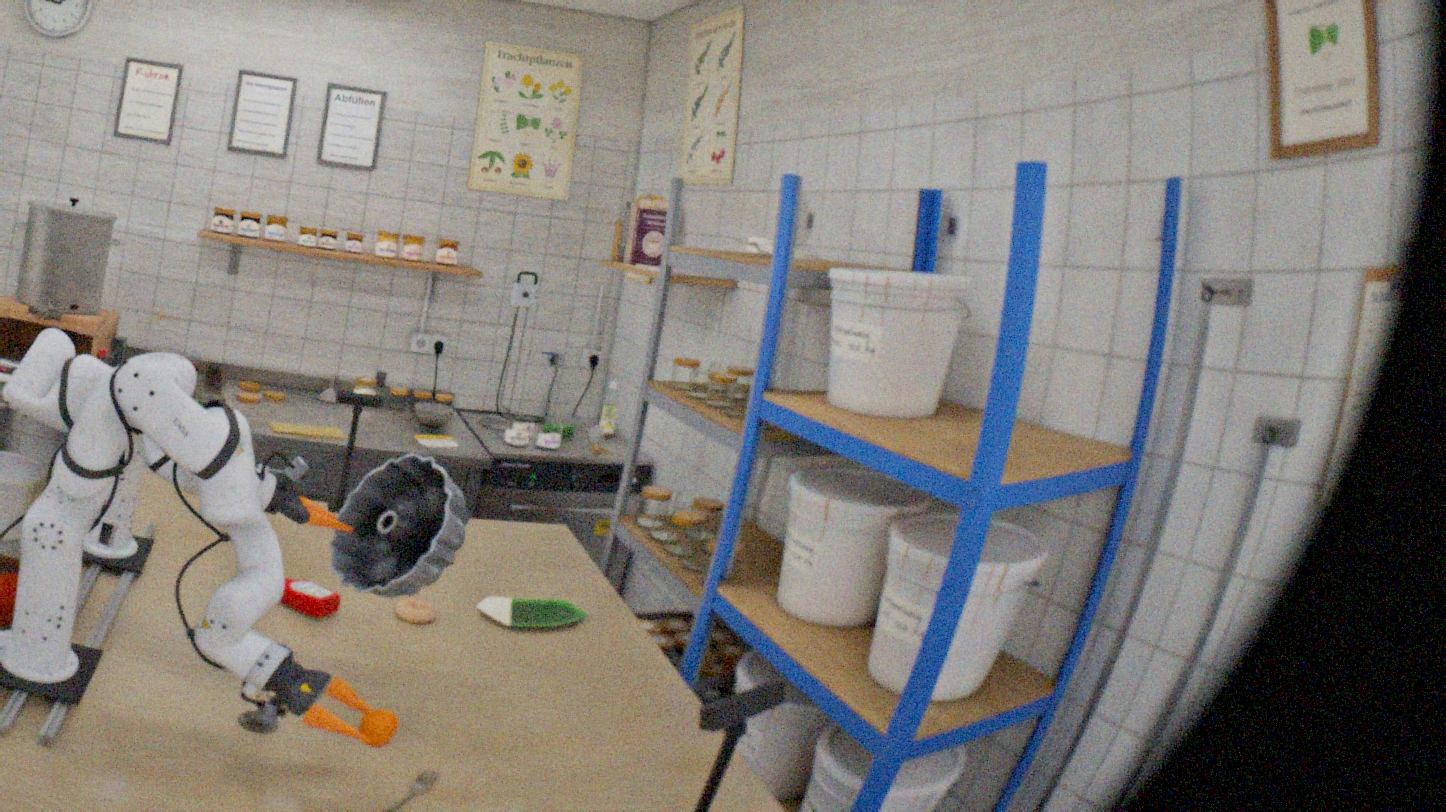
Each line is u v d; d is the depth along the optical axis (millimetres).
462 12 3537
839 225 1921
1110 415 894
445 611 1576
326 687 1044
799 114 2226
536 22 3517
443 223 3382
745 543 1727
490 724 1130
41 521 1164
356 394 2221
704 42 2939
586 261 3325
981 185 1409
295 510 1348
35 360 1538
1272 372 567
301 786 946
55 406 1424
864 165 1862
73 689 1100
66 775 903
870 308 1279
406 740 1082
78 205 3450
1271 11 698
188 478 1422
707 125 2810
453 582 1729
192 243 3406
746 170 2484
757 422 1469
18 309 2895
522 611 1559
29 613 1142
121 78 3540
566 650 1395
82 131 3505
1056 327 1095
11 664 1124
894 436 1075
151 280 3384
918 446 1004
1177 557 617
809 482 1338
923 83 1674
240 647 1059
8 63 3568
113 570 1610
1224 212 758
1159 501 710
